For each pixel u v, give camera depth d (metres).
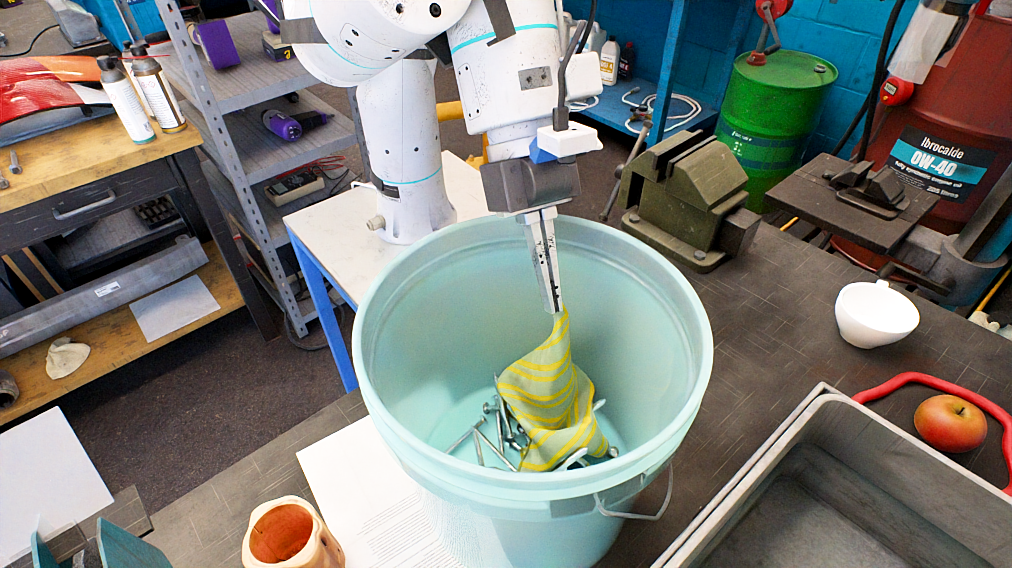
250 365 1.968
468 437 0.692
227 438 1.754
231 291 1.958
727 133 2.368
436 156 0.917
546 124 0.488
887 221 1.069
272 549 0.581
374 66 0.496
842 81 2.406
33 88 1.400
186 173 1.529
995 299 2.081
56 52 1.716
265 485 0.672
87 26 1.744
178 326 1.840
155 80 1.356
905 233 1.053
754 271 0.920
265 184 1.978
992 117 1.570
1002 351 0.783
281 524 0.577
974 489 0.378
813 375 0.763
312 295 1.190
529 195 0.489
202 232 2.138
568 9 3.375
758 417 0.718
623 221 1.000
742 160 2.363
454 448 0.681
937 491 0.400
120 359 1.749
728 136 2.366
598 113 2.846
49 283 1.988
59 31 1.860
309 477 0.678
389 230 0.985
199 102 1.413
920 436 0.691
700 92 2.955
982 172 1.663
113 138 1.441
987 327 1.626
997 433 0.690
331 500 0.655
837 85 2.431
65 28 1.713
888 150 1.837
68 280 2.064
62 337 1.786
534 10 0.447
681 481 0.658
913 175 1.785
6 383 1.603
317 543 0.526
